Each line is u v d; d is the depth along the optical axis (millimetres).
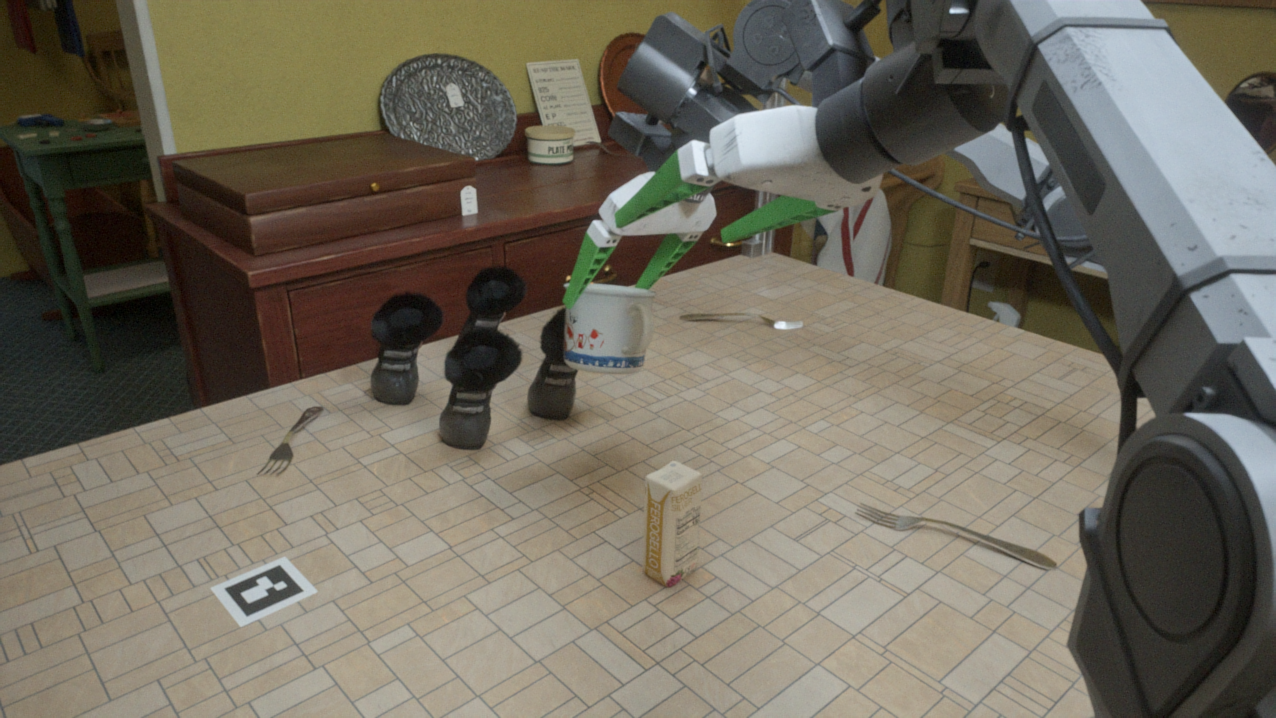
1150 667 210
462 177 1419
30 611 742
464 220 1411
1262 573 177
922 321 1374
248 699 661
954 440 1037
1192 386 226
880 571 814
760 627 743
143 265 3175
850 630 742
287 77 1565
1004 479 962
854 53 502
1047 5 318
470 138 1790
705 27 2191
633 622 745
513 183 1639
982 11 350
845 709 664
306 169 1328
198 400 1598
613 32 2008
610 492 923
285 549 825
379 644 715
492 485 930
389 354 1034
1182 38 2127
